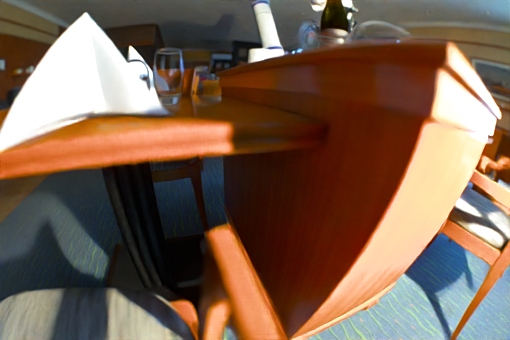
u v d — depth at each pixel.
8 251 0.689
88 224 1.088
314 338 0.575
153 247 0.638
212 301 0.166
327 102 0.272
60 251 0.833
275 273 0.517
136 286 0.702
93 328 0.198
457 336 0.360
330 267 0.294
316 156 0.315
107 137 0.189
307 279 0.363
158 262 0.671
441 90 0.115
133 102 0.274
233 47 8.461
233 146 0.240
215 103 0.471
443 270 0.742
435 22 2.505
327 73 0.248
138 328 0.220
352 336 0.557
